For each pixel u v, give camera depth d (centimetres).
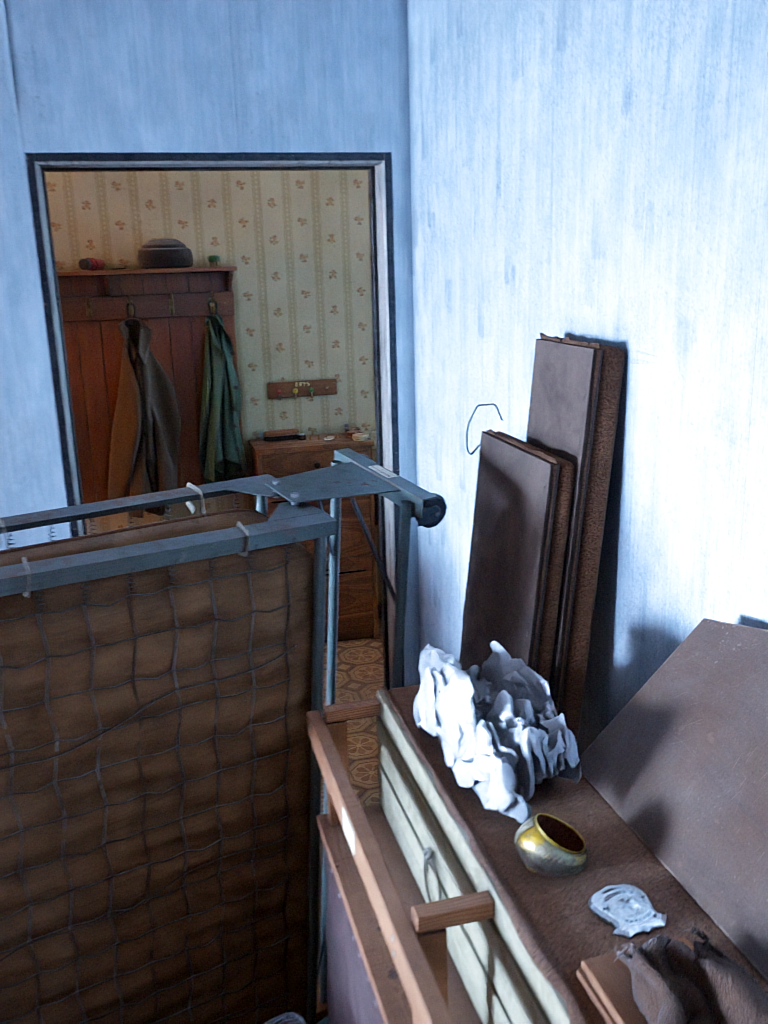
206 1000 172.5
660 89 134.1
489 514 177.5
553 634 159.9
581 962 89.2
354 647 437.6
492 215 199.7
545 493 153.9
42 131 227.5
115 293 402.1
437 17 221.3
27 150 227.6
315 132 244.0
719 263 124.6
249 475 438.4
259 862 168.0
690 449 135.3
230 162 240.4
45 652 133.2
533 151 177.1
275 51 236.7
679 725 117.2
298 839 171.1
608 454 153.1
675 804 109.9
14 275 233.7
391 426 269.3
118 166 236.5
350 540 430.8
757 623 123.9
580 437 152.6
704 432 131.5
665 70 132.5
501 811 112.7
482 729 117.1
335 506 176.7
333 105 243.6
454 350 231.8
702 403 131.4
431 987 93.0
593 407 150.8
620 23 142.9
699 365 131.2
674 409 138.4
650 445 146.0
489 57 193.3
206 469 418.4
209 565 141.6
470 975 114.8
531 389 171.1
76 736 140.3
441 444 249.2
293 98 240.6
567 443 157.1
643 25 136.8
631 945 81.9
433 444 256.1
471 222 212.2
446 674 127.6
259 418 433.0
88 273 375.3
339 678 405.6
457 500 240.6
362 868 115.7
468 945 113.7
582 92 156.5
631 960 81.3
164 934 161.2
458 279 224.2
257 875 167.7
